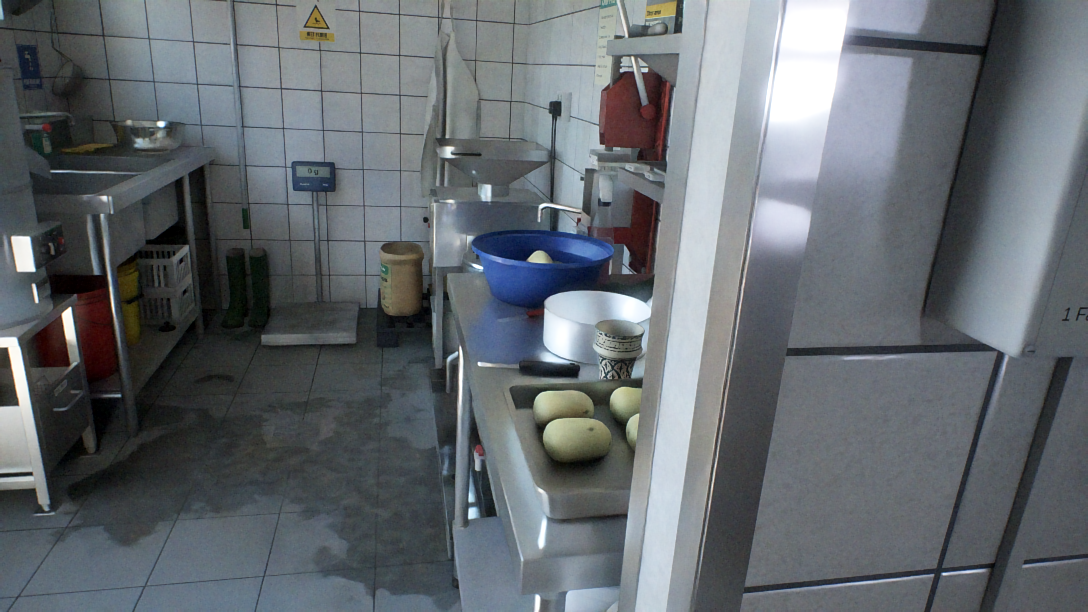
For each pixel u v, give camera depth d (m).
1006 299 0.433
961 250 0.467
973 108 0.457
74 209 2.357
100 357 2.662
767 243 0.459
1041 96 0.408
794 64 0.424
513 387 1.055
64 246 2.236
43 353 2.581
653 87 1.927
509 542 0.828
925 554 0.586
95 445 2.538
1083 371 0.539
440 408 3.011
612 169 1.971
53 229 2.165
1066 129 0.393
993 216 0.442
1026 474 0.574
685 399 0.560
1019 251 0.423
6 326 2.064
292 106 3.765
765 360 0.488
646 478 0.642
